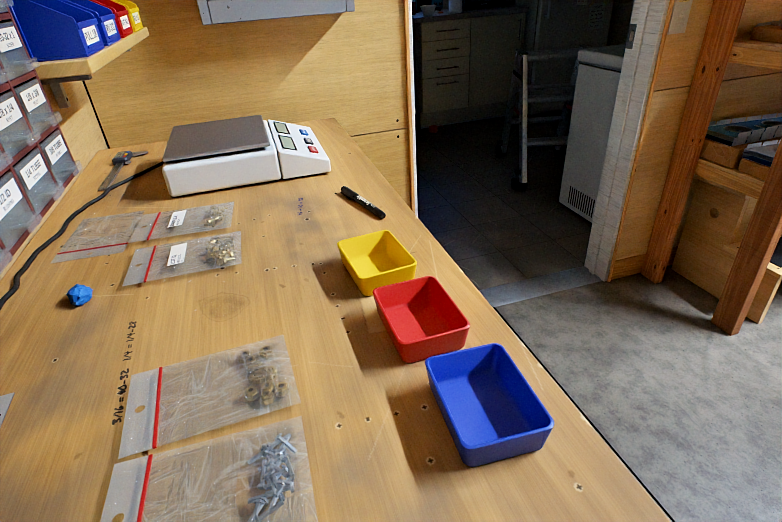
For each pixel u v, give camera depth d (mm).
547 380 431
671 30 1556
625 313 1887
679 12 1533
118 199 874
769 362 1618
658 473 1299
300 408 421
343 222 734
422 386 434
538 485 345
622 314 1883
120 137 1250
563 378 1615
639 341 1746
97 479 373
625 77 1726
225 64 1236
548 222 2583
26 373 484
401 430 394
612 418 1463
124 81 1190
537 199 2842
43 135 536
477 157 3530
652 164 1826
